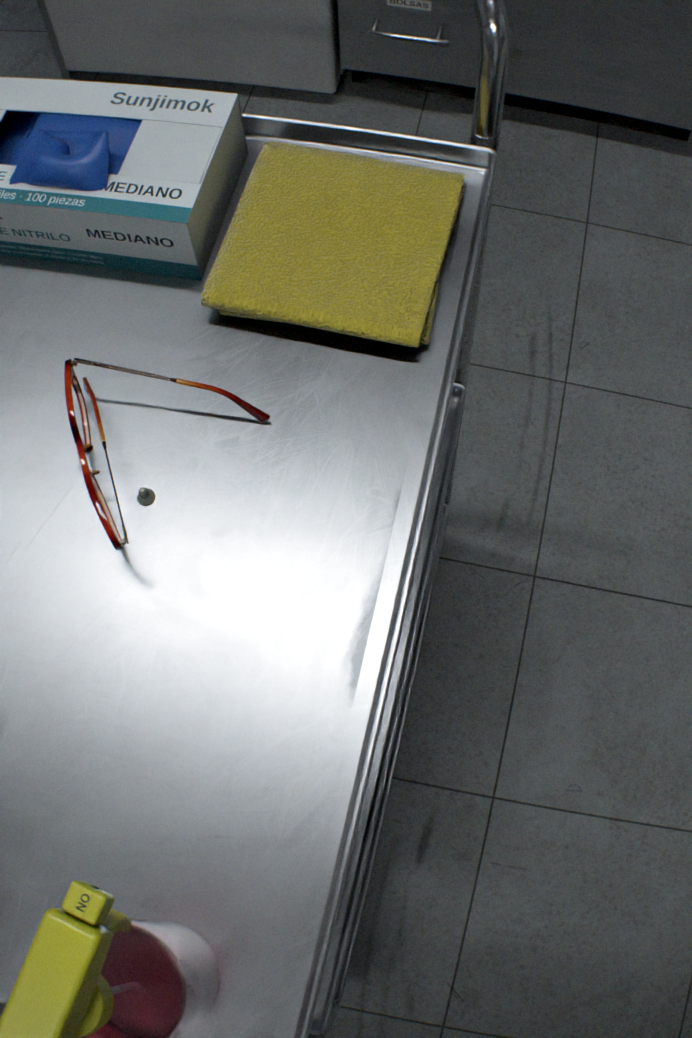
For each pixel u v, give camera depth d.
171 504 0.659
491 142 0.731
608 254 1.717
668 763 1.402
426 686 1.457
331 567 0.641
